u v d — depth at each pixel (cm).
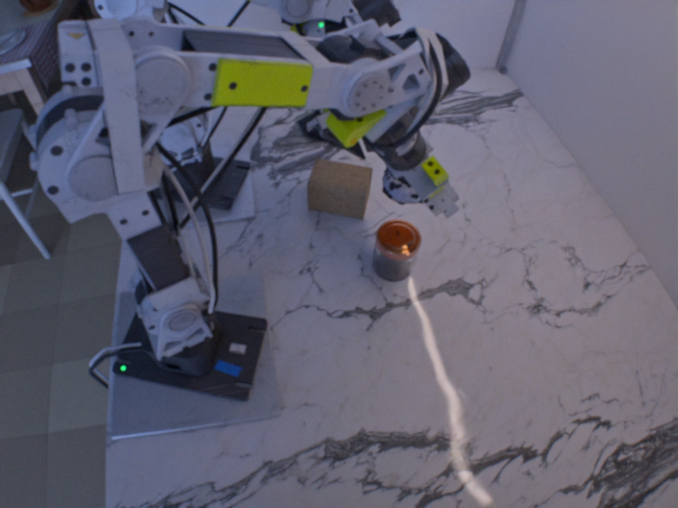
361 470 53.0
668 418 57.4
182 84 27.1
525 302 69.3
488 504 50.7
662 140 67.7
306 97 34.2
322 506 50.1
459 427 56.8
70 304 147.2
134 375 56.7
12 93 216.9
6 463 111.6
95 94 29.1
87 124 26.5
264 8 90.1
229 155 54.7
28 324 141.0
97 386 130.0
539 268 73.7
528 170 89.3
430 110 39.9
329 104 36.7
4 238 163.6
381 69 35.7
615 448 54.9
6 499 105.2
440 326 66.1
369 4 56.5
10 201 134.3
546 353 63.9
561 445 55.3
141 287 46.1
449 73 42.4
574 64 86.5
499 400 59.2
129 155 28.8
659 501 50.0
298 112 97.3
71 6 161.4
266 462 53.0
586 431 56.5
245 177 82.0
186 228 75.4
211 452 53.2
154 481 50.4
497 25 104.6
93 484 111.7
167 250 38.7
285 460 53.3
